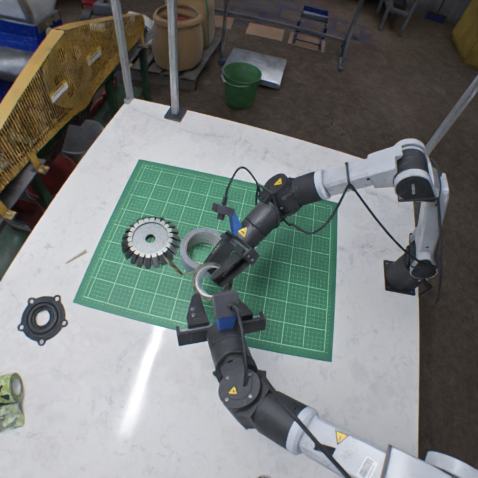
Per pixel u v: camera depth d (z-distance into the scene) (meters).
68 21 2.941
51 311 0.649
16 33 1.041
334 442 0.311
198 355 0.651
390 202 0.946
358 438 0.306
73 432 0.538
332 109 2.564
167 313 0.687
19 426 0.526
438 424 1.372
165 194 0.854
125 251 0.747
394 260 0.836
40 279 0.687
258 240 0.629
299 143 1.030
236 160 0.954
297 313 0.724
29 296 0.663
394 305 0.765
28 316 0.633
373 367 0.677
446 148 2.527
